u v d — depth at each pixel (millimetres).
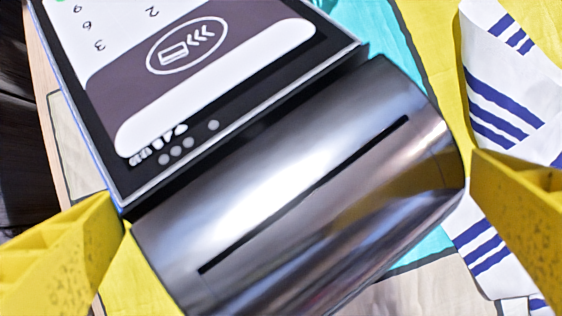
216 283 86
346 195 93
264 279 88
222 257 88
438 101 379
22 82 541
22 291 63
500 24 378
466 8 376
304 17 116
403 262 371
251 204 91
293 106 107
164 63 116
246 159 95
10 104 498
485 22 380
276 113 104
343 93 100
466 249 366
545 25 375
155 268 86
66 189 403
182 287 85
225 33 118
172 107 107
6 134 472
